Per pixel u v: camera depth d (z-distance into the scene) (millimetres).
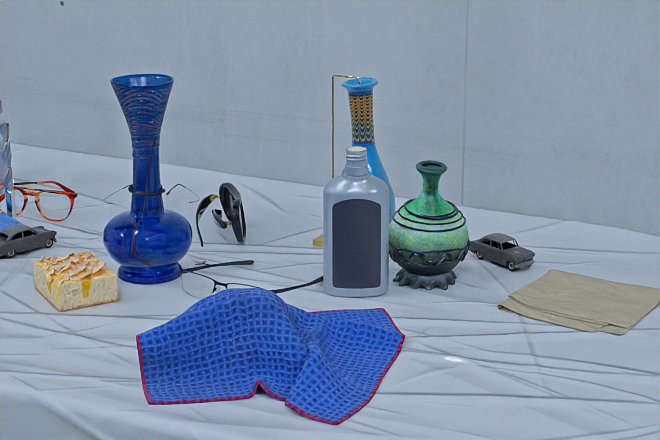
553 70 2289
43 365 1537
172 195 2148
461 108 2379
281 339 1475
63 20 2698
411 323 1655
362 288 1729
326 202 1708
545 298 1720
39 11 2717
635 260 1865
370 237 1711
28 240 1885
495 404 1445
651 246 1900
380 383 1495
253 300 1486
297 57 2493
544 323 1654
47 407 1434
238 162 2607
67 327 1647
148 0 2600
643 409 1435
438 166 1760
